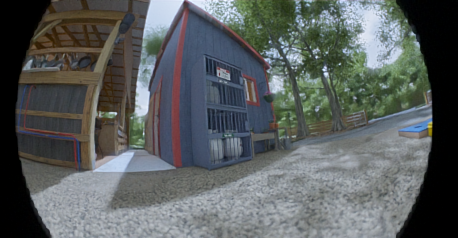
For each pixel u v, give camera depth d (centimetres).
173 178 104.1
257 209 45.2
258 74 338.3
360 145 97.4
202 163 146.4
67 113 68.7
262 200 53.3
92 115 95.9
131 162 179.6
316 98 2650.4
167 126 198.5
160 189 72.5
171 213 43.6
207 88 167.7
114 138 274.2
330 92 614.9
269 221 34.3
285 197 50.4
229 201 57.4
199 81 164.1
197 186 83.7
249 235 28.3
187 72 192.9
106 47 109.4
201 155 148.9
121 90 551.9
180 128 169.2
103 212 27.2
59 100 59.3
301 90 1191.0
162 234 27.5
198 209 49.6
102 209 28.9
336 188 40.5
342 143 152.9
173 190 74.0
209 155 137.0
